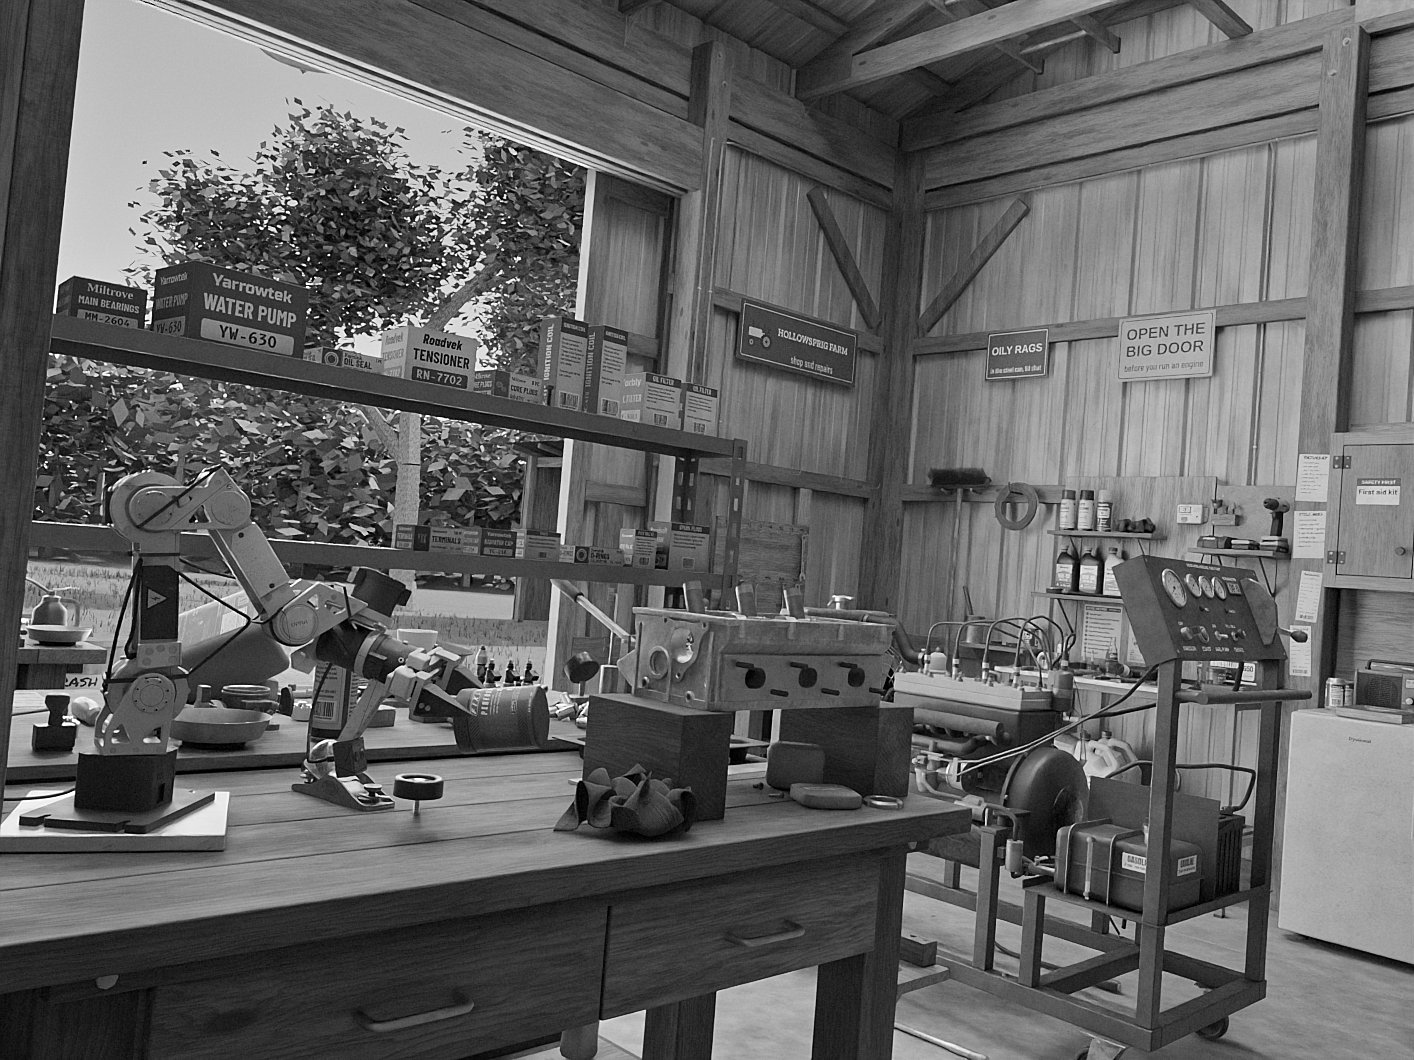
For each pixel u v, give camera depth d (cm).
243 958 106.4
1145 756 535.8
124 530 123.8
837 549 635.3
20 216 90.0
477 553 195.4
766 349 587.5
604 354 211.7
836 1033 176.3
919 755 352.7
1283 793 474.2
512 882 121.5
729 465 572.4
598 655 530.7
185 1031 104.9
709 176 538.1
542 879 124.1
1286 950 418.6
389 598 140.4
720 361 571.6
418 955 120.7
